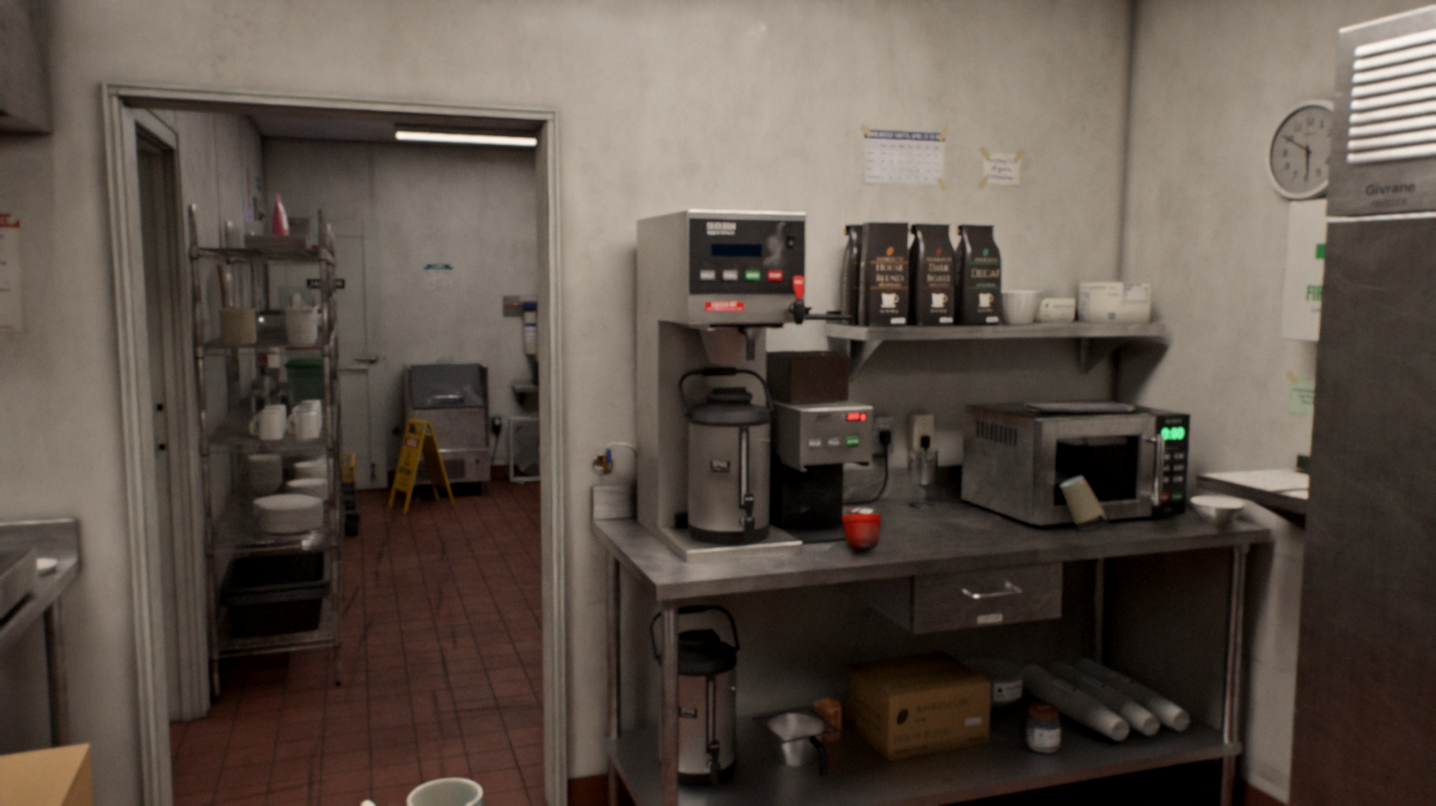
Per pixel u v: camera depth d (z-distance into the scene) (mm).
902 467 3380
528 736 3715
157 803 2769
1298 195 2867
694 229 2511
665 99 3019
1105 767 2947
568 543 3068
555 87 2916
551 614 3075
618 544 2785
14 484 2601
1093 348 3535
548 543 3076
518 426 8444
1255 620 3106
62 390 2611
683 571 2530
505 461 8387
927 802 2768
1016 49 3370
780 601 3311
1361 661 1829
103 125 2579
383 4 2752
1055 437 2951
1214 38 3180
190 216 3823
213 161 4829
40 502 2622
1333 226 1850
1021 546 2784
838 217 3234
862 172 3243
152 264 3661
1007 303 3256
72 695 2693
